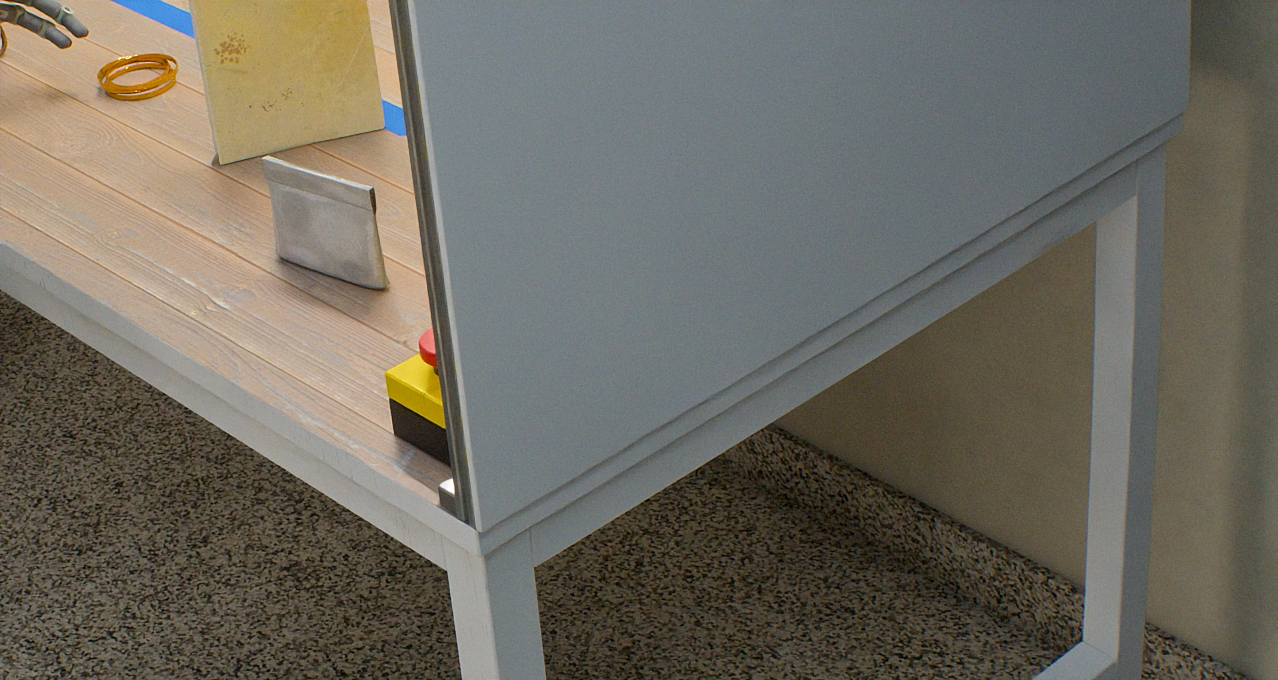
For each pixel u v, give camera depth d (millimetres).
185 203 2241
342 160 2269
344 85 2279
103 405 3501
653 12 1710
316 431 1926
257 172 2271
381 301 2066
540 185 1705
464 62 1621
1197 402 2522
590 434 1830
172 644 3056
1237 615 2604
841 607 2954
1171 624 2693
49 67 2506
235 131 2275
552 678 2918
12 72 2508
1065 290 2609
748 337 1900
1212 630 2644
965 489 2878
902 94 1908
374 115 2299
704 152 1793
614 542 3110
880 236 1955
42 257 2196
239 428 2044
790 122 1839
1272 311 2386
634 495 1912
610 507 1899
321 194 2067
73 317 2201
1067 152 2074
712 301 1859
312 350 2019
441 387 1753
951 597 2941
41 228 2238
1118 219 2225
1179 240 2447
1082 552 2763
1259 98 2283
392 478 1865
